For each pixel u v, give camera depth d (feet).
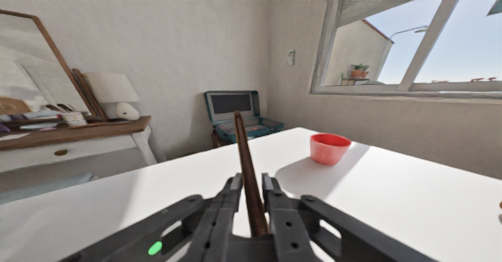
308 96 3.493
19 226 0.665
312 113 3.653
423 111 2.031
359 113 2.734
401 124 2.268
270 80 4.705
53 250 0.563
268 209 0.259
